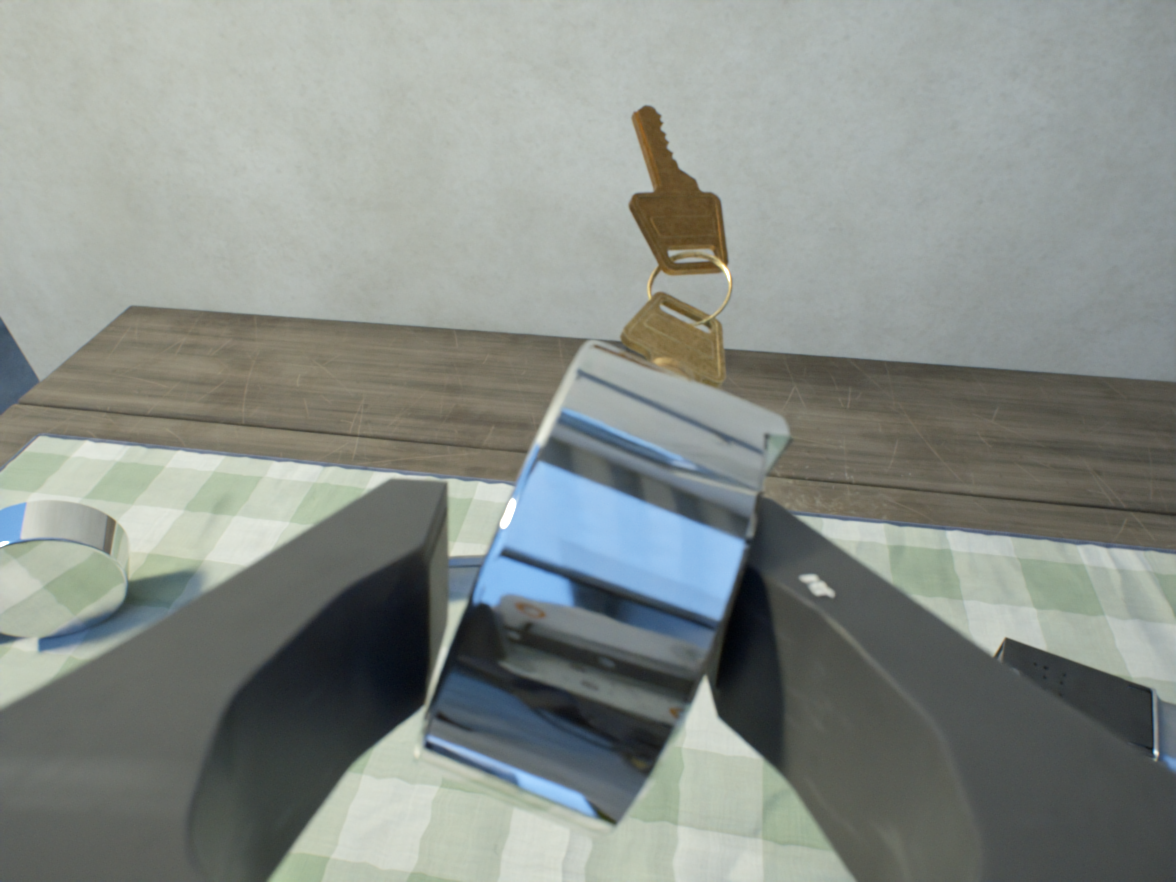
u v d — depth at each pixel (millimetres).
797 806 334
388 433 537
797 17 450
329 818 336
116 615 422
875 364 584
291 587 85
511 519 91
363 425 544
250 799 73
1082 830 60
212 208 604
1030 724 71
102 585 400
